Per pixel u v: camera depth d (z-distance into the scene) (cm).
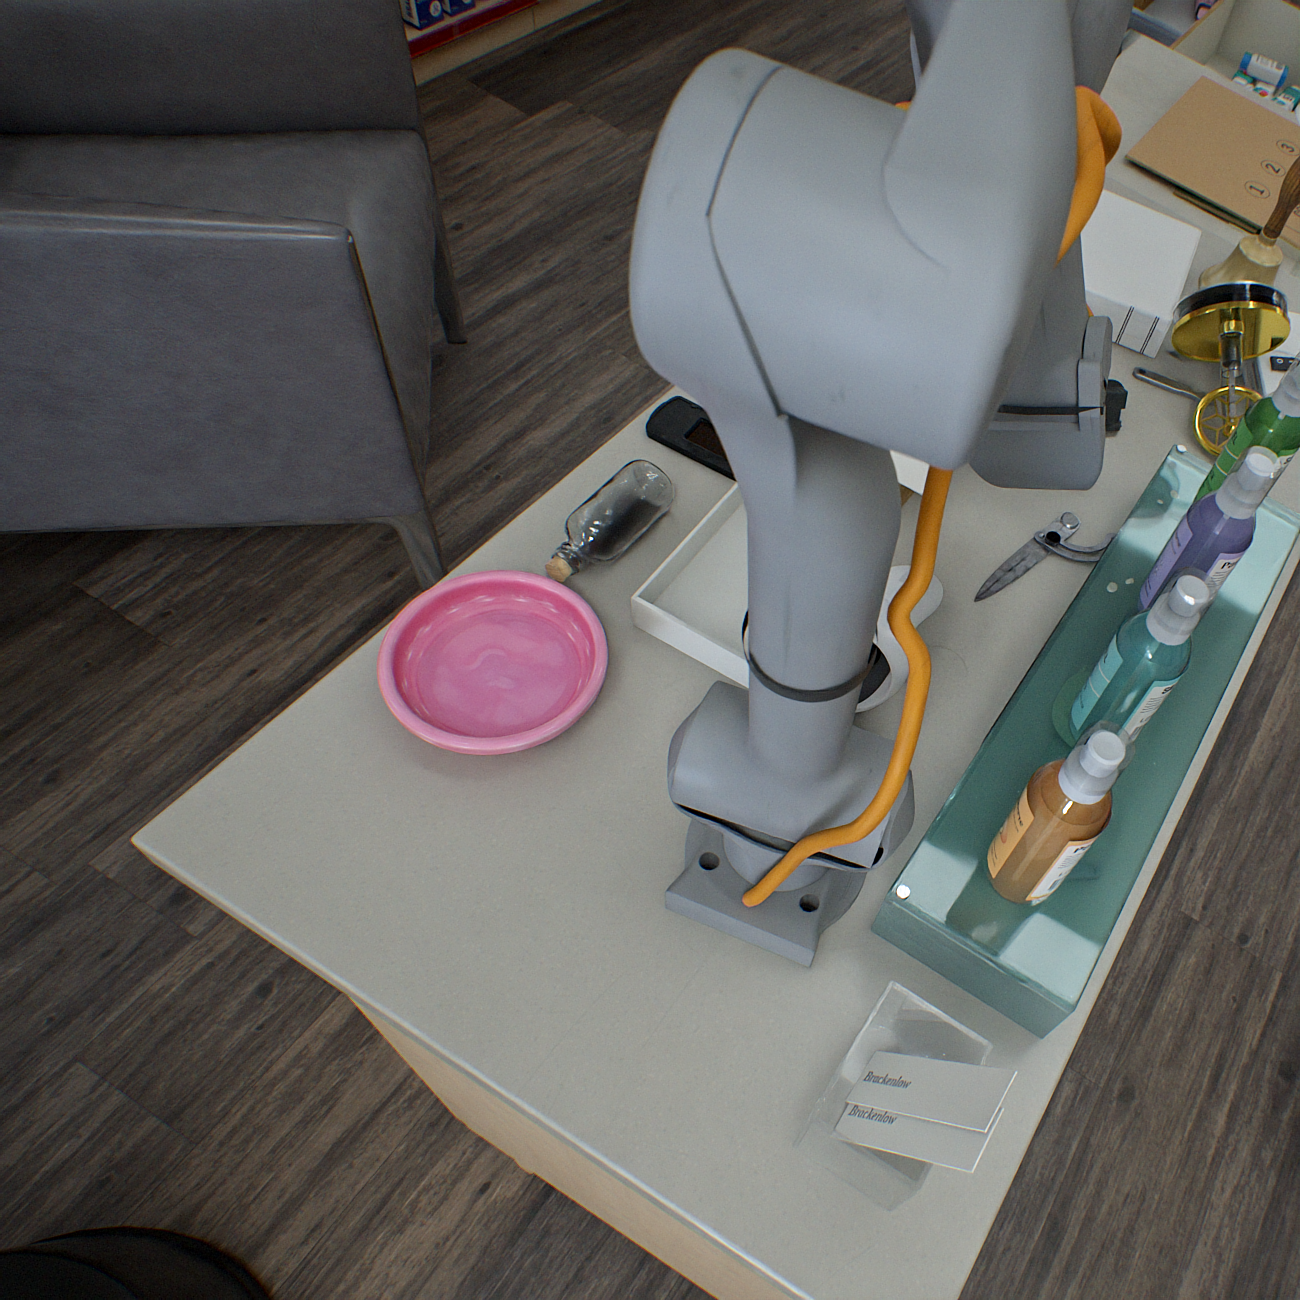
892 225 19.1
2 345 105.2
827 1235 51.9
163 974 129.9
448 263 182.1
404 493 135.3
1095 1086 148.7
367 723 60.6
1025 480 63.8
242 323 109.6
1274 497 89.3
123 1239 109.1
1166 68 157.2
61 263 100.2
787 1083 55.3
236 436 120.9
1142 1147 145.6
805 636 33.5
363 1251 119.6
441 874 57.0
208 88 139.0
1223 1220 142.9
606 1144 51.9
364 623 161.4
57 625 150.4
